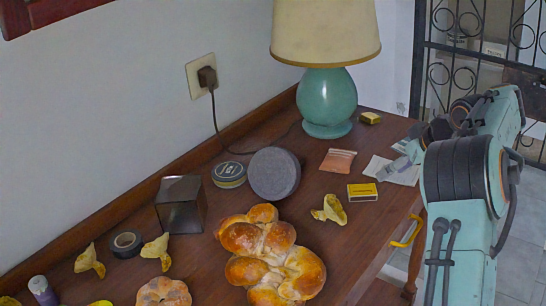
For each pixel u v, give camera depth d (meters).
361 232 0.711
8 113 0.581
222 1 0.874
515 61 1.613
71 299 0.630
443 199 0.295
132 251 0.701
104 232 0.768
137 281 0.659
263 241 0.634
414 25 1.893
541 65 1.611
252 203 0.806
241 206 0.802
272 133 1.025
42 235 0.685
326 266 0.655
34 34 0.578
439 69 2.076
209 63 0.889
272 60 1.070
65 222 0.719
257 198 0.818
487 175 0.274
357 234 0.708
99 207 0.774
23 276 0.640
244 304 0.606
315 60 0.814
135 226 0.777
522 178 1.722
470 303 0.250
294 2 0.786
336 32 0.786
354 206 0.771
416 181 0.804
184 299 0.593
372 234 0.704
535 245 1.380
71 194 0.716
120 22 0.697
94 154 0.734
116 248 0.702
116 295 0.635
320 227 0.733
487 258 0.265
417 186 0.800
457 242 0.273
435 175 0.298
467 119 0.361
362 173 0.844
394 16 2.041
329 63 0.810
